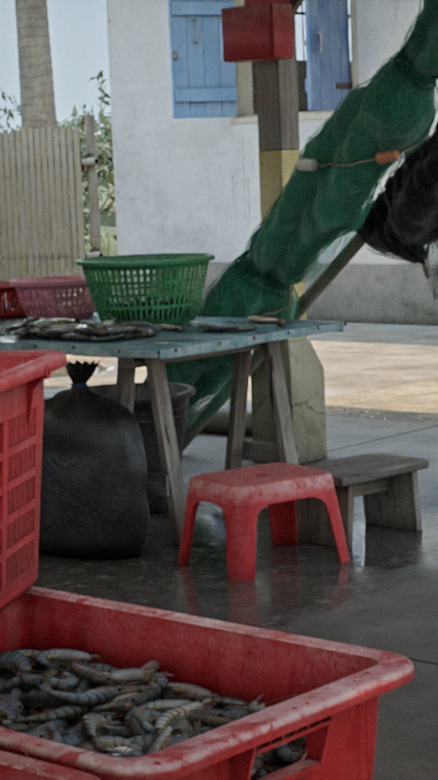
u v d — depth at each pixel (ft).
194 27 32.382
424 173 15.097
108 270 14.746
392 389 22.536
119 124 35.089
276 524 13.661
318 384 17.377
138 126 34.759
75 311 15.774
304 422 17.246
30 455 7.841
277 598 12.019
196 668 7.367
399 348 27.295
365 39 30.953
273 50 16.281
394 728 9.191
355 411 20.718
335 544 13.530
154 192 34.692
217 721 6.716
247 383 15.105
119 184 35.289
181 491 13.818
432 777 8.445
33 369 7.537
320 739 6.334
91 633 7.769
